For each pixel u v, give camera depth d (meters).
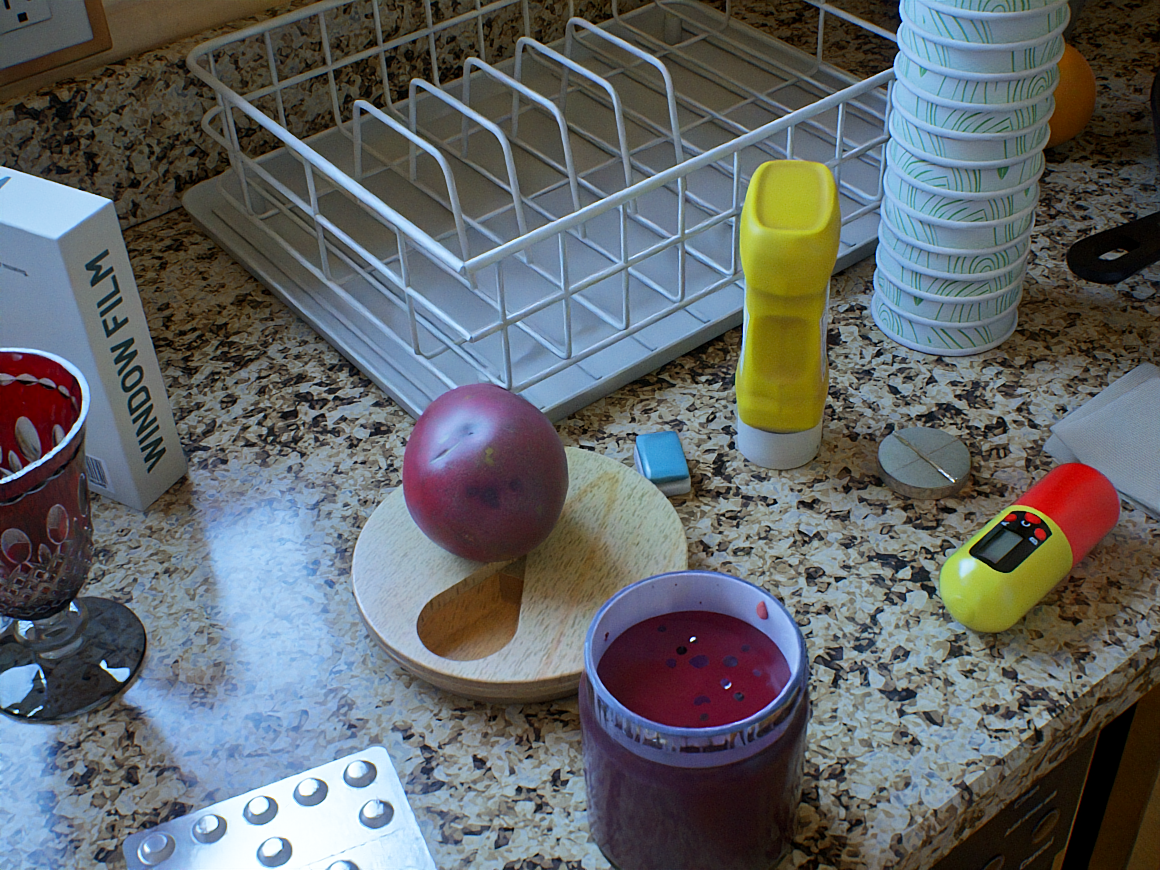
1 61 0.861
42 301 0.681
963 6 0.696
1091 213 0.919
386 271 0.777
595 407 0.799
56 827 0.612
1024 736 0.626
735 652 0.565
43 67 0.883
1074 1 1.012
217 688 0.664
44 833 0.610
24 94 0.878
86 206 0.666
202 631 0.690
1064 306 0.849
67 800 0.621
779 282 0.664
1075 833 1.653
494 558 0.652
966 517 0.725
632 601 0.567
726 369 0.818
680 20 1.090
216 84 0.852
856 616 0.680
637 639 0.572
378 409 0.805
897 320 0.825
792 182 0.686
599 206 0.740
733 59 1.080
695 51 1.091
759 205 0.673
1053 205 0.927
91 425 0.725
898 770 0.616
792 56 1.035
